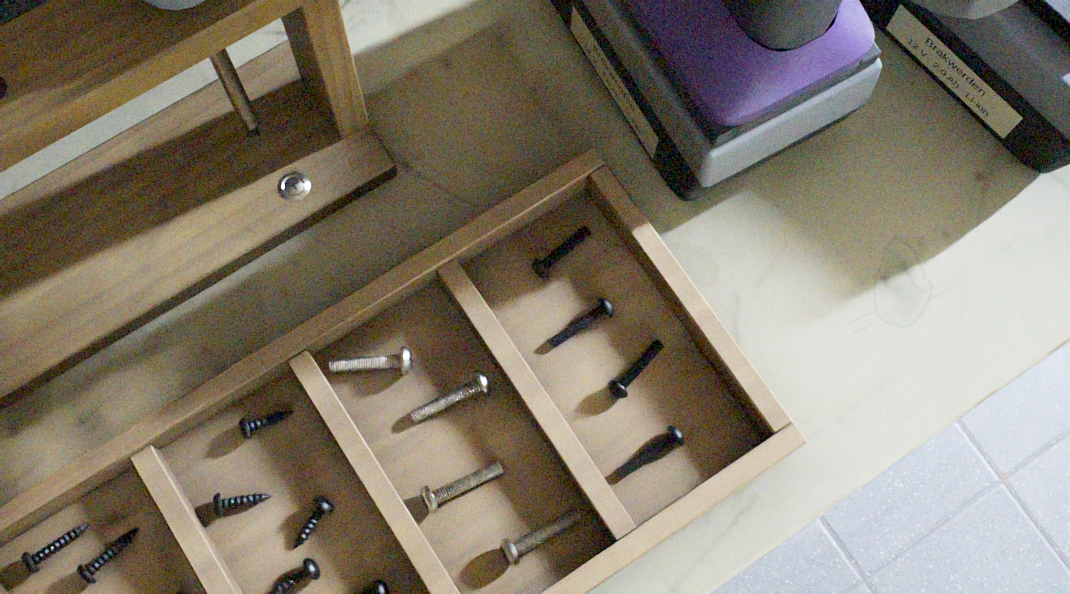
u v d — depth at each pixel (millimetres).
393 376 419
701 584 409
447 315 426
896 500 1389
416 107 458
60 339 416
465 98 459
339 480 409
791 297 439
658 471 412
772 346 434
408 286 417
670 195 450
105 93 326
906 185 453
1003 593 1361
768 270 442
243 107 403
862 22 395
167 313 432
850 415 427
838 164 455
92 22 330
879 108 462
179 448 411
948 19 434
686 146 412
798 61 381
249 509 405
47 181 433
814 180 453
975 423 1417
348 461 399
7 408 421
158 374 426
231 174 435
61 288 422
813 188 452
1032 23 417
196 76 459
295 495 407
